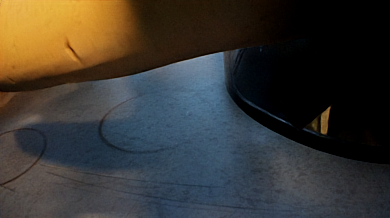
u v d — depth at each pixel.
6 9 0.062
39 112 0.207
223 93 0.202
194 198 0.127
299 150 0.145
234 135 0.162
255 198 0.123
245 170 0.138
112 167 0.149
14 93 0.244
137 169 0.146
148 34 0.060
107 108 0.201
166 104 0.197
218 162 0.145
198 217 0.118
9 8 0.062
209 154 0.151
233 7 0.056
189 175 0.139
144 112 0.191
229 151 0.151
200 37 0.061
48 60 0.065
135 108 0.197
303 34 0.066
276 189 0.126
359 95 0.051
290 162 0.139
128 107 0.199
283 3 0.056
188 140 0.162
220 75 0.226
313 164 0.136
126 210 0.124
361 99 0.052
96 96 0.218
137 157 0.154
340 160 0.135
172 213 0.121
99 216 0.122
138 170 0.145
